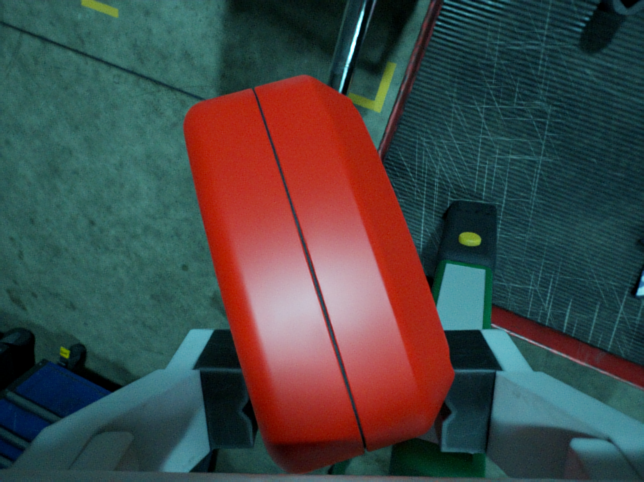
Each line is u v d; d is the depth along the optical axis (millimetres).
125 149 1631
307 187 73
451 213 391
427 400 69
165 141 1557
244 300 68
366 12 400
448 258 328
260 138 77
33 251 2083
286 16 1233
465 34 361
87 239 1922
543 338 438
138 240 1822
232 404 82
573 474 58
